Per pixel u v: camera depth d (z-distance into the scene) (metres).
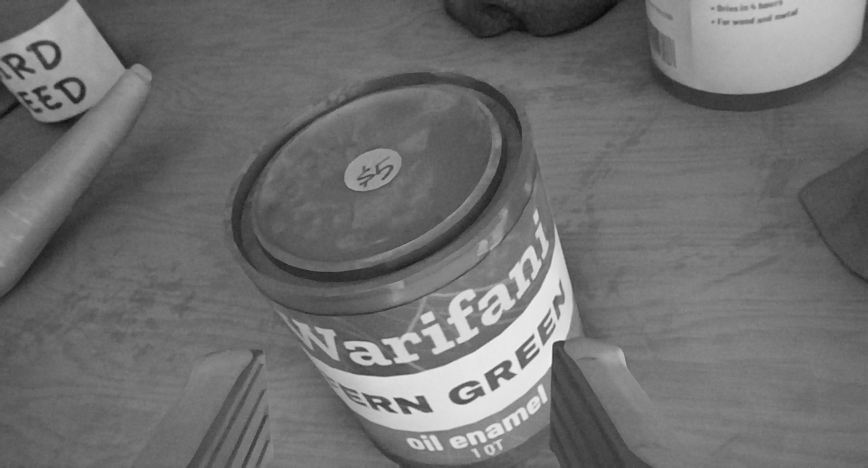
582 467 0.126
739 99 0.381
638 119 0.406
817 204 0.325
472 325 0.230
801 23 0.345
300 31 0.605
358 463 0.313
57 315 0.447
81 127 0.476
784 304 0.302
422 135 0.252
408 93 0.270
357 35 0.570
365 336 0.225
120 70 0.615
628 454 0.105
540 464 0.288
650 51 0.443
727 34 0.356
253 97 0.555
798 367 0.282
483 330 0.234
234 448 0.123
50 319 0.447
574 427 0.129
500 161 0.229
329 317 0.221
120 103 0.481
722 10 0.347
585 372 0.131
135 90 0.484
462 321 0.226
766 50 0.356
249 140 0.515
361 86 0.283
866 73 0.376
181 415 0.119
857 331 0.285
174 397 0.372
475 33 0.507
